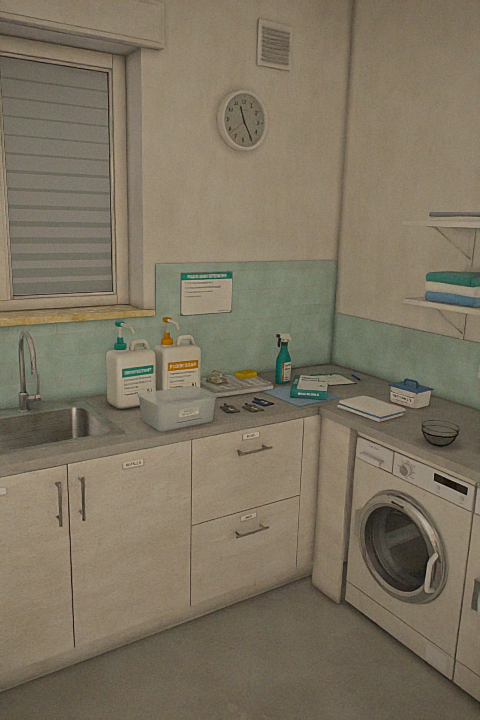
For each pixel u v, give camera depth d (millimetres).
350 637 2607
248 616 2726
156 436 2333
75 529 2221
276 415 2635
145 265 2842
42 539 2158
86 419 2620
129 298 3010
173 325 2980
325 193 3334
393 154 3059
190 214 2915
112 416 2549
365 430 2522
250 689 2305
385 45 3030
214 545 2595
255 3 2875
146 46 2612
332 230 3415
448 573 2309
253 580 2762
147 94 2681
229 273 3091
